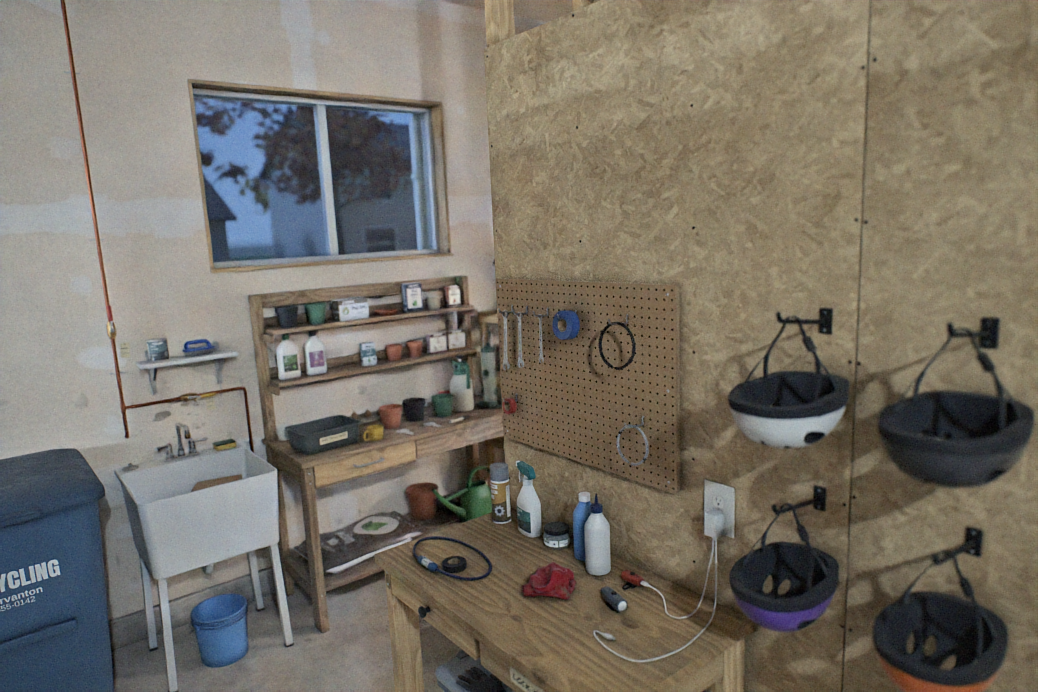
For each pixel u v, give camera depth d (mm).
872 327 1365
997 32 1133
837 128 1363
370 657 3019
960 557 1297
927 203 1254
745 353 1605
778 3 1421
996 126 1153
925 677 1120
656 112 1707
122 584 3182
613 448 1972
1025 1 1098
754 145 1510
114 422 3090
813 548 1511
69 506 2315
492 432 3731
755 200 1528
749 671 1729
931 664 1255
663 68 1671
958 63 1184
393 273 3890
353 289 3686
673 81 1654
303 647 3118
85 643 2440
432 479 4209
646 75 1715
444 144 4009
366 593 3570
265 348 3359
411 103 3875
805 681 1604
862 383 1397
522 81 2085
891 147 1289
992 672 1121
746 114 1515
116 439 3103
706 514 1712
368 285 3738
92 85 2901
